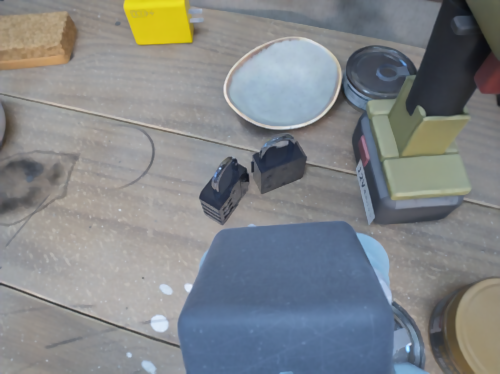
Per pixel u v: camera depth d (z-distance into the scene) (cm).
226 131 39.4
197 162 37.8
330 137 38.6
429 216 31.9
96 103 41.6
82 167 37.9
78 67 44.3
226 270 6.4
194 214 35.1
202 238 34.0
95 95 42.2
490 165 36.6
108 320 31.0
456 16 20.2
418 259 32.5
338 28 46.1
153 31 43.5
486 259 32.3
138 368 29.1
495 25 16.0
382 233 33.7
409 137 28.4
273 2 45.5
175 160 37.9
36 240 34.4
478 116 39.4
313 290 5.5
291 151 32.7
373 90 37.8
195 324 5.2
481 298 26.0
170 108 41.0
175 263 33.0
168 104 41.3
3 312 31.3
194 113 40.6
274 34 45.8
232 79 39.5
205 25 47.0
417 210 30.4
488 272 31.7
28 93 42.8
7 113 41.5
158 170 37.5
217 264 6.6
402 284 31.6
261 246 7.2
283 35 45.7
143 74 43.4
